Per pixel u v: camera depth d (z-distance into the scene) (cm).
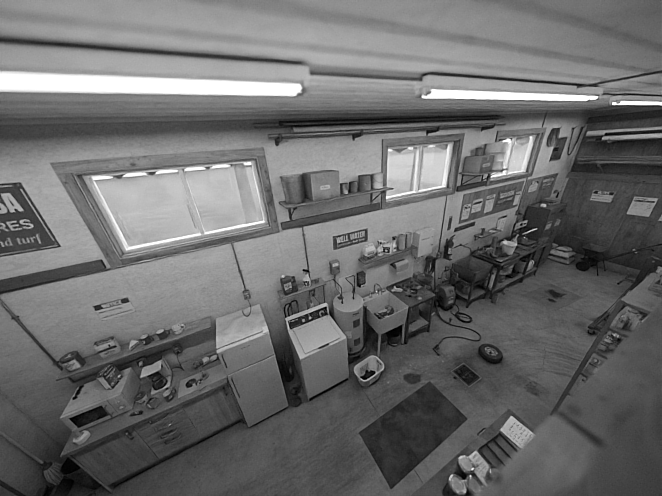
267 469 255.6
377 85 148.9
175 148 209.4
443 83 137.1
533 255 589.0
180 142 209.5
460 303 486.6
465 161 386.1
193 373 272.4
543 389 313.2
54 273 199.7
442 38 85.4
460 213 439.6
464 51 104.2
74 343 228.5
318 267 332.5
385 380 341.3
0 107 135.9
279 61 99.0
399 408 303.6
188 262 249.7
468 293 483.1
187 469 260.8
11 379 215.9
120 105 146.0
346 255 348.4
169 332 255.3
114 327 239.7
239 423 301.3
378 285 369.5
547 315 437.3
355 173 304.2
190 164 218.9
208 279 266.2
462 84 143.8
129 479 256.3
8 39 66.7
